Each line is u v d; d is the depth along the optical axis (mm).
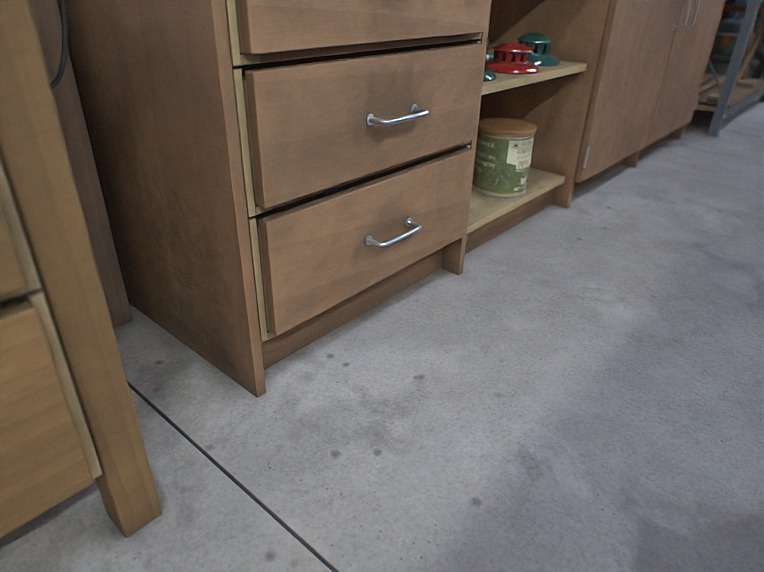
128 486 654
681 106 2231
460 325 1117
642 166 2108
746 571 665
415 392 935
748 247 1488
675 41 1885
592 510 737
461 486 766
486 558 672
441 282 1270
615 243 1485
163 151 820
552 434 858
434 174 1048
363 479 772
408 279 1234
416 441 837
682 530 713
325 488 756
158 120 797
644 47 1674
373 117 852
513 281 1284
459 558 671
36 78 441
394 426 864
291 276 847
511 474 787
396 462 800
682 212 1700
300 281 866
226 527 699
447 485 767
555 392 945
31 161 459
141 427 846
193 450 809
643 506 744
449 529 706
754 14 2296
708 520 727
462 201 1162
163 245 939
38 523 695
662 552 685
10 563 647
